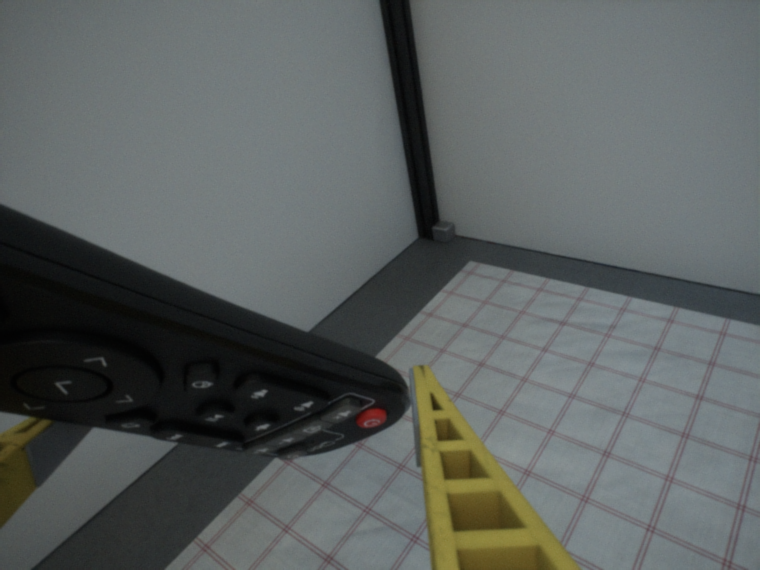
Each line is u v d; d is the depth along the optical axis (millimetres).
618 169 453
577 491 325
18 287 77
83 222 324
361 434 154
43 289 78
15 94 283
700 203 428
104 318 86
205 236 394
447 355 445
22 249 77
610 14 393
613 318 447
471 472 99
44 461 114
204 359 103
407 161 564
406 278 553
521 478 339
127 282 89
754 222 412
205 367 104
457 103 512
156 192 357
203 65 362
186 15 345
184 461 401
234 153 397
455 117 522
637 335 425
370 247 552
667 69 391
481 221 574
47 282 78
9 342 84
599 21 400
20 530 336
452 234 599
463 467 99
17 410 104
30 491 111
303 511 347
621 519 306
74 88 304
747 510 298
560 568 69
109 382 105
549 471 340
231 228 410
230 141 392
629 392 380
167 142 355
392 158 547
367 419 139
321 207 482
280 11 401
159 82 341
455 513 87
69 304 82
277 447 147
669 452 336
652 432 350
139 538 353
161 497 378
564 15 412
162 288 94
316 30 432
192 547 340
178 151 362
